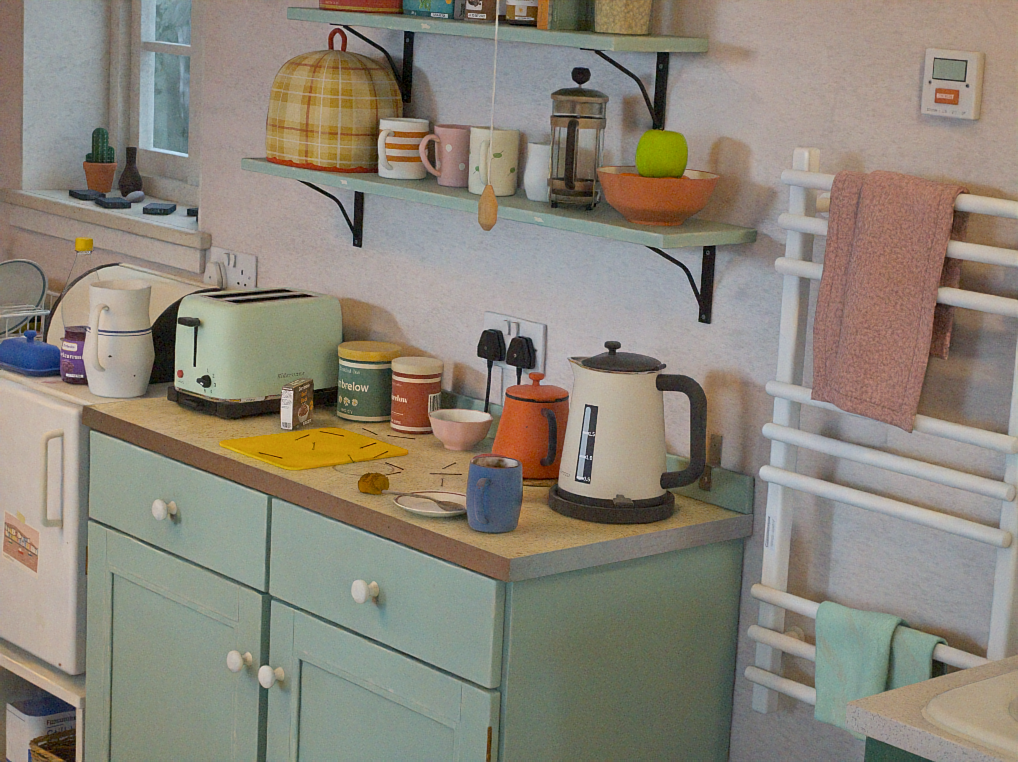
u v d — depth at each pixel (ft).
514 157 11.534
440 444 12.062
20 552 13.257
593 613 10.344
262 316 12.399
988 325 9.747
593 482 10.589
